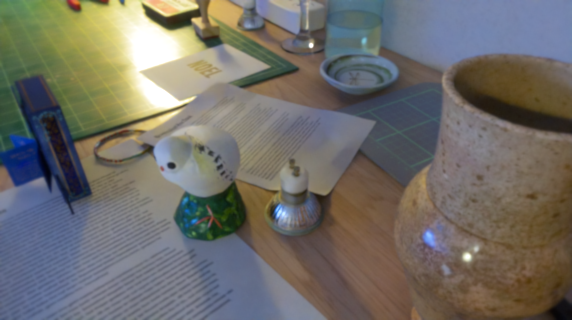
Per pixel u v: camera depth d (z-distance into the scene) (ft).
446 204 0.650
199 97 1.707
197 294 0.990
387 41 2.091
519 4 1.517
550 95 0.666
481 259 0.618
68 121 1.582
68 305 0.972
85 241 1.124
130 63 1.976
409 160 1.365
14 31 2.322
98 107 1.661
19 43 2.186
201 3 2.123
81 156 1.425
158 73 1.885
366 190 1.270
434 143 1.437
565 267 0.617
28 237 1.138
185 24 2.370
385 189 1.272
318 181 1.303
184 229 1.129
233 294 0.988
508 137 0.515
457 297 0.656
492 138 0.531
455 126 0.580
